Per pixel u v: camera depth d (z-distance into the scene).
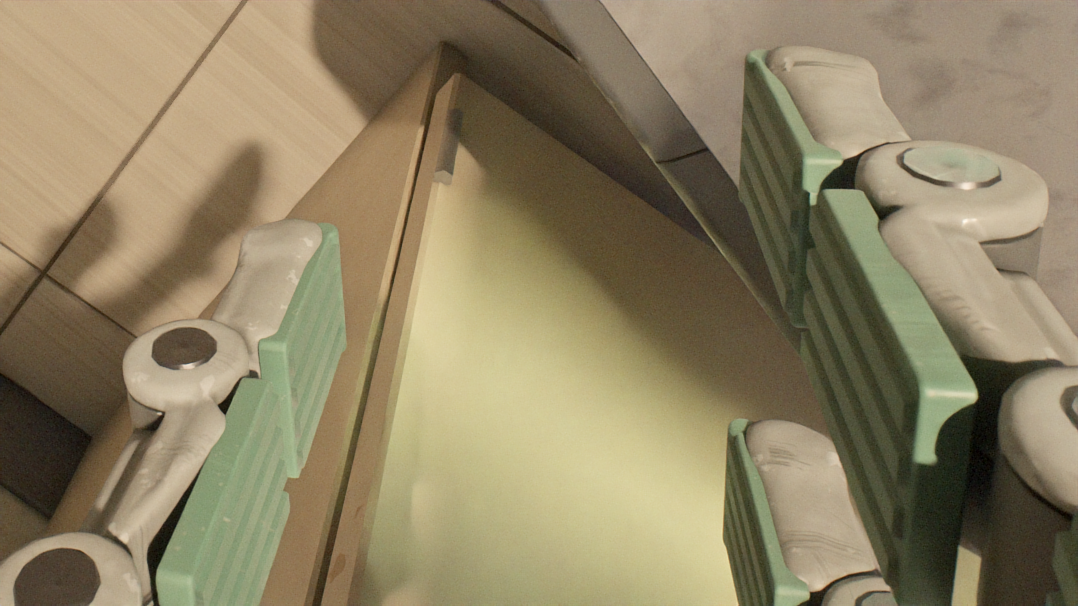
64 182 0.704
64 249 0.727
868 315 0.090
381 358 0.371
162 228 0.697
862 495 0.091
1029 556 0.073
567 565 0.327
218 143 0.660
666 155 0.299
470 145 0.481
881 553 0.086
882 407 0.087
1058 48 0.261
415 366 0.357
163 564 0.105
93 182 0.697
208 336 0.136
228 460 0.118
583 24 0.291
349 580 0.287
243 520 0.118
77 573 0.103
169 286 0.714
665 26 0.284
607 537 0.345
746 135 0.139
